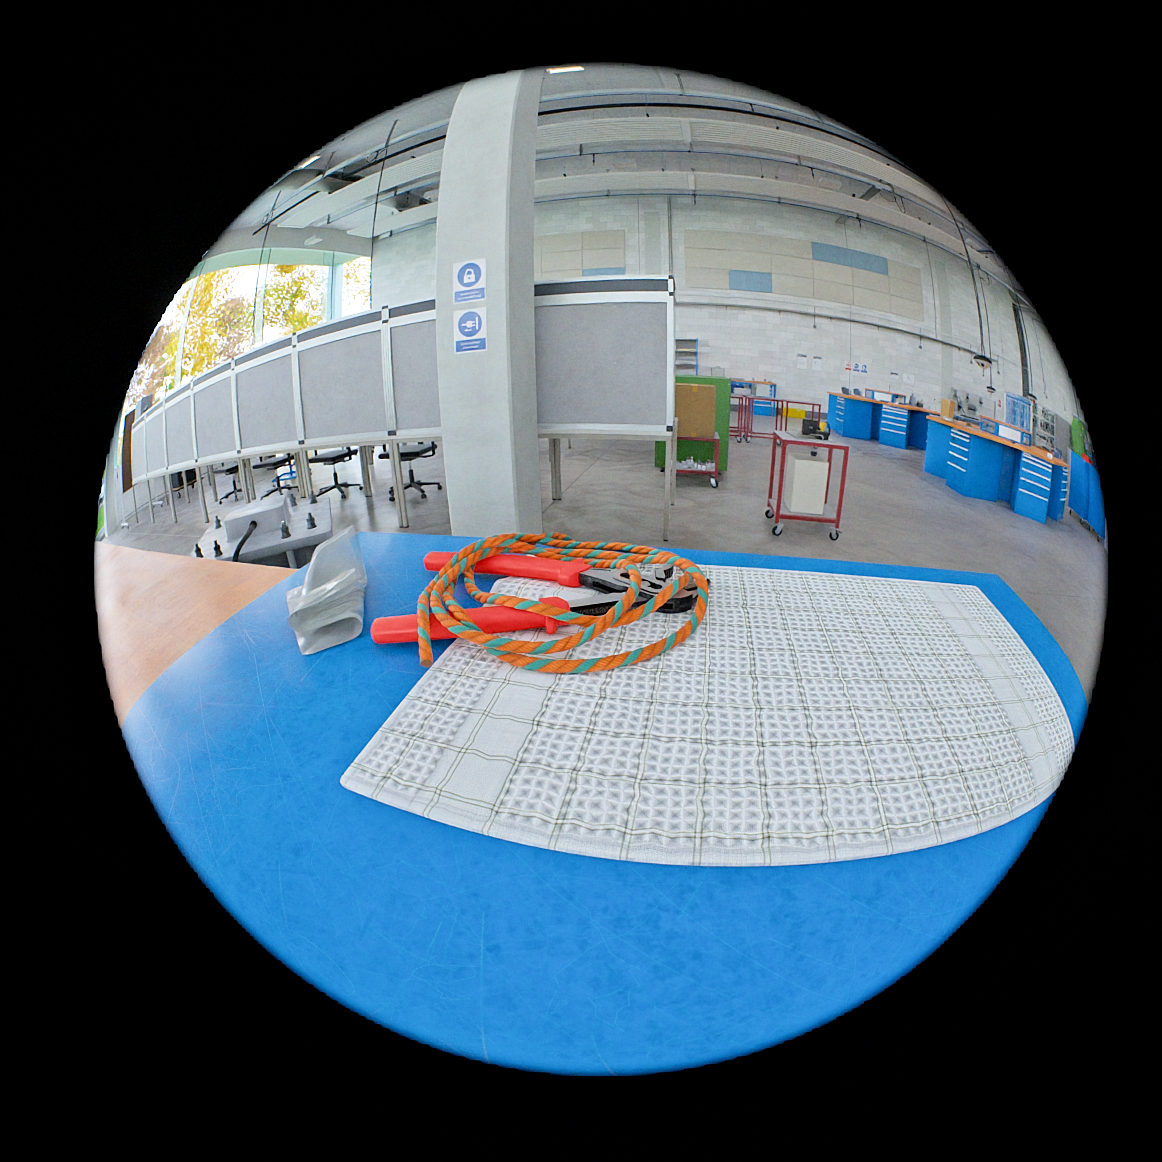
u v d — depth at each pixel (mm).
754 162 7515
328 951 105
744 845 165
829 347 11325
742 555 448
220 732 207
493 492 2694
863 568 418
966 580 388
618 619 314
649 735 230
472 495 2727
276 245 7927
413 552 465
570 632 321
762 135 4855
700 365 12331
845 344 11172
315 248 9582
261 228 6392
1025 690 220
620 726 237
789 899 140
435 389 3166
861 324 10803
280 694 250
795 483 3272
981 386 10395
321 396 3342
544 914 142
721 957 121
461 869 158
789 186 7150
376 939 120
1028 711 201
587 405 3033
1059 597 2301
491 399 2473
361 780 193
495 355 2368
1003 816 137
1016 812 134
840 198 7023
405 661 292
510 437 2545
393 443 3374
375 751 213
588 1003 106
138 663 317
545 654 297
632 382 2918
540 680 273
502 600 319
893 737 211
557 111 5016
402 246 12083
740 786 196
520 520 2782
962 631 299
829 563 429
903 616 326
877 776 189
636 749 221
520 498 2751
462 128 1750
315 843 157
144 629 384
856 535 3422
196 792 158
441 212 2046
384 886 145
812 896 139
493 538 398
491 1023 93
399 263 12357
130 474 4574
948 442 5524
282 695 249
